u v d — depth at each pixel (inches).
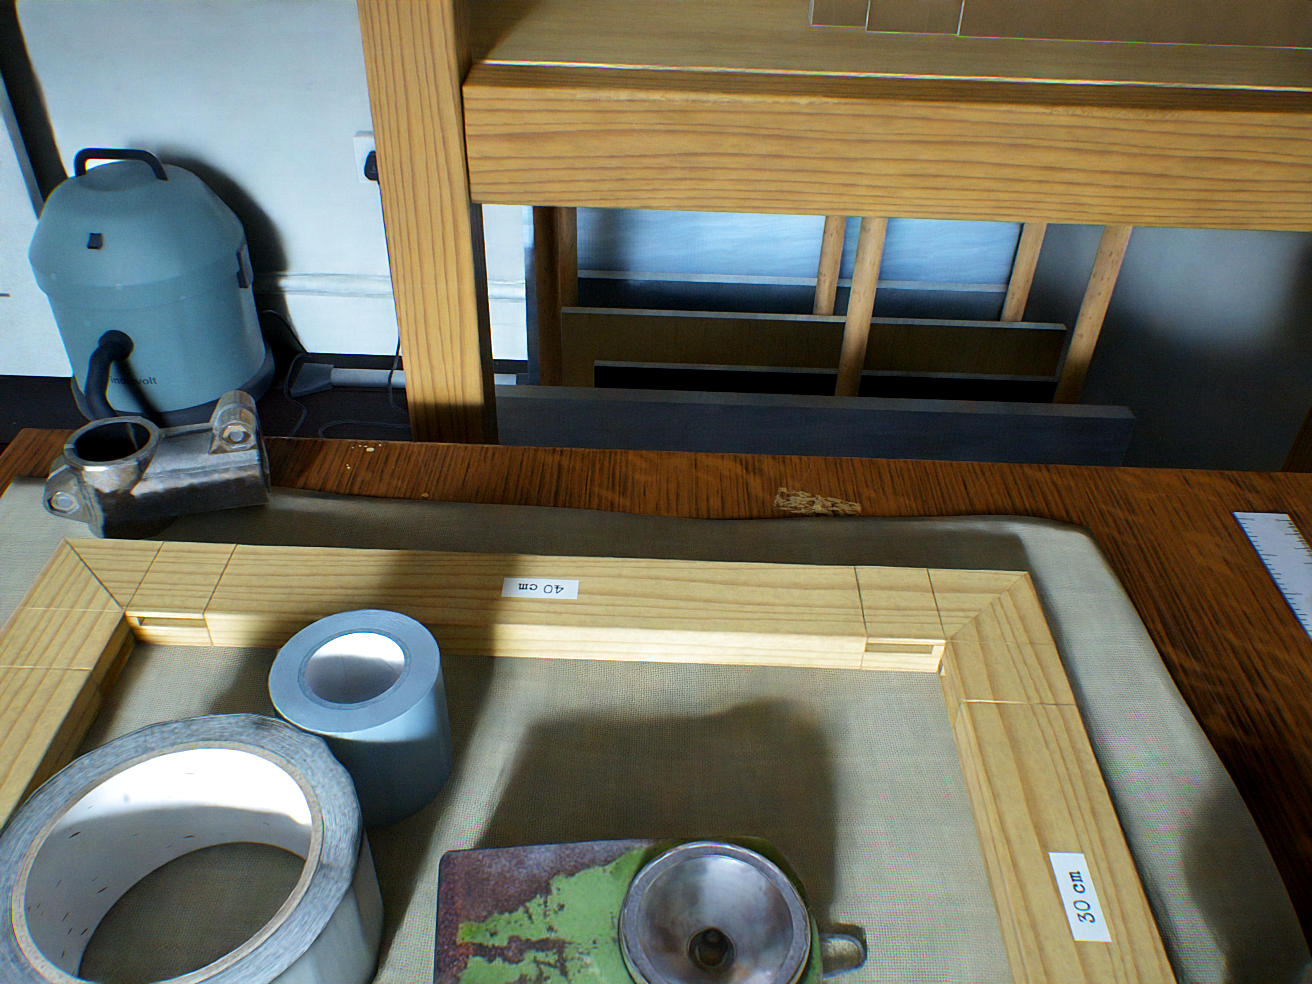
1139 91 21.48
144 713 16.26
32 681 15.75
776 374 39.72
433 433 25.46
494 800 15.22
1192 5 23.58
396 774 14.33
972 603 17.51
